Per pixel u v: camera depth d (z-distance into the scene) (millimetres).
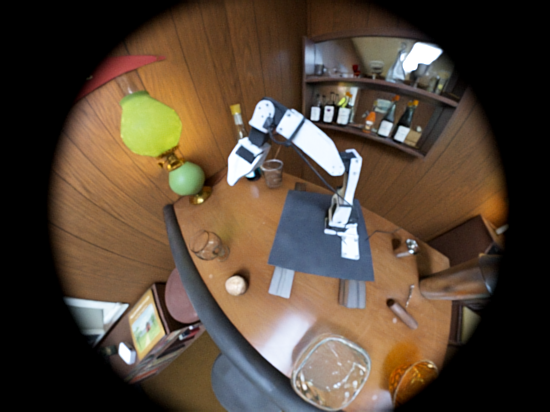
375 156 711
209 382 338
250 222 316
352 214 167
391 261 193
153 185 316
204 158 454
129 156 201
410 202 675
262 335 143
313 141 92
